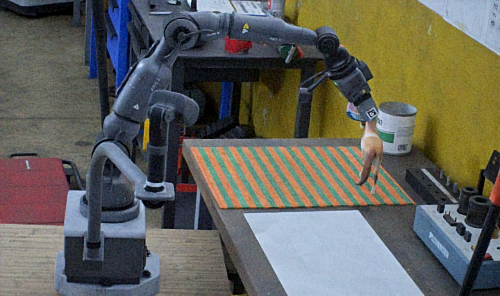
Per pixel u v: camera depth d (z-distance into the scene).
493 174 2.139
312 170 2.492
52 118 5.117
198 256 2.416
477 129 2.419
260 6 3.984
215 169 2.446
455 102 2.532
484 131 2.384
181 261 2.385
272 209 2.269
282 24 2.067
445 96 2.588
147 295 2.207
